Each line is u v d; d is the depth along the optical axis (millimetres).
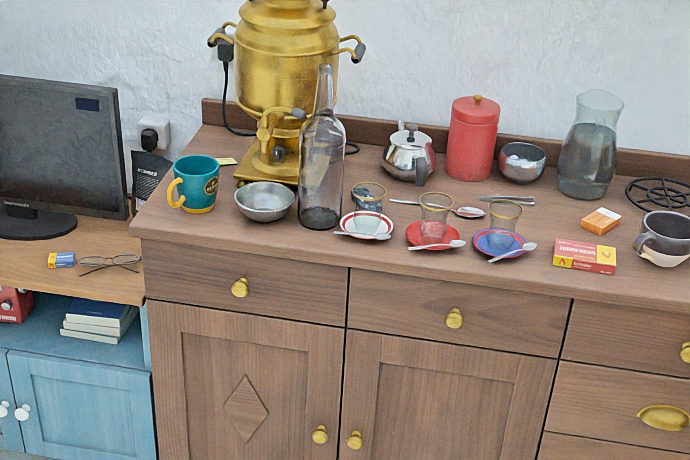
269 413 1889
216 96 2034
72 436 2126
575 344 1649
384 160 1855
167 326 1800
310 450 1915
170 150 2131
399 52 1904
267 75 1641
